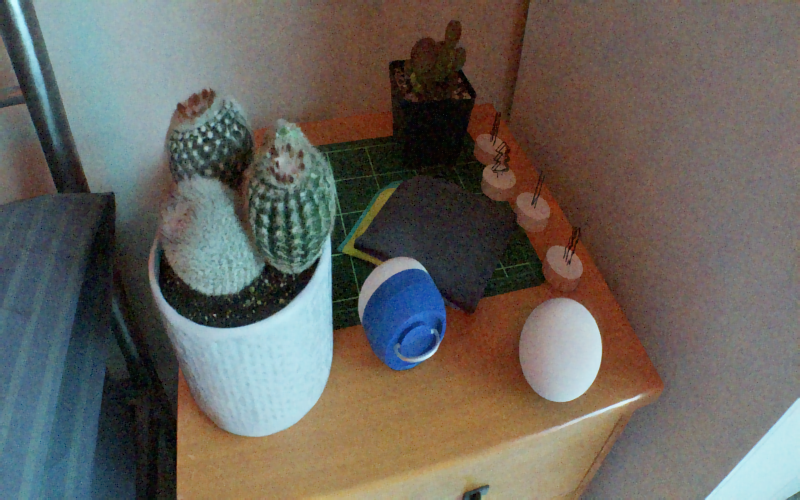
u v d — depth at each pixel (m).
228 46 0.576
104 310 0.446
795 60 0.280
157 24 0.531
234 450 0.346
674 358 0.436
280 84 0.628
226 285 0.282
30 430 0.297
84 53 0.518
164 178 0.653
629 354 0.423
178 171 0.292
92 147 0.589
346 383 0.390
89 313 0.441
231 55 0.584
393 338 0.360
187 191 0.255
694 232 0.396
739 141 0.335
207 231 0.259
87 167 0.602
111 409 0.560
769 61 0.299
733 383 0.364
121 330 0.620
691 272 0.405
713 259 0.377
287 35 0.592
